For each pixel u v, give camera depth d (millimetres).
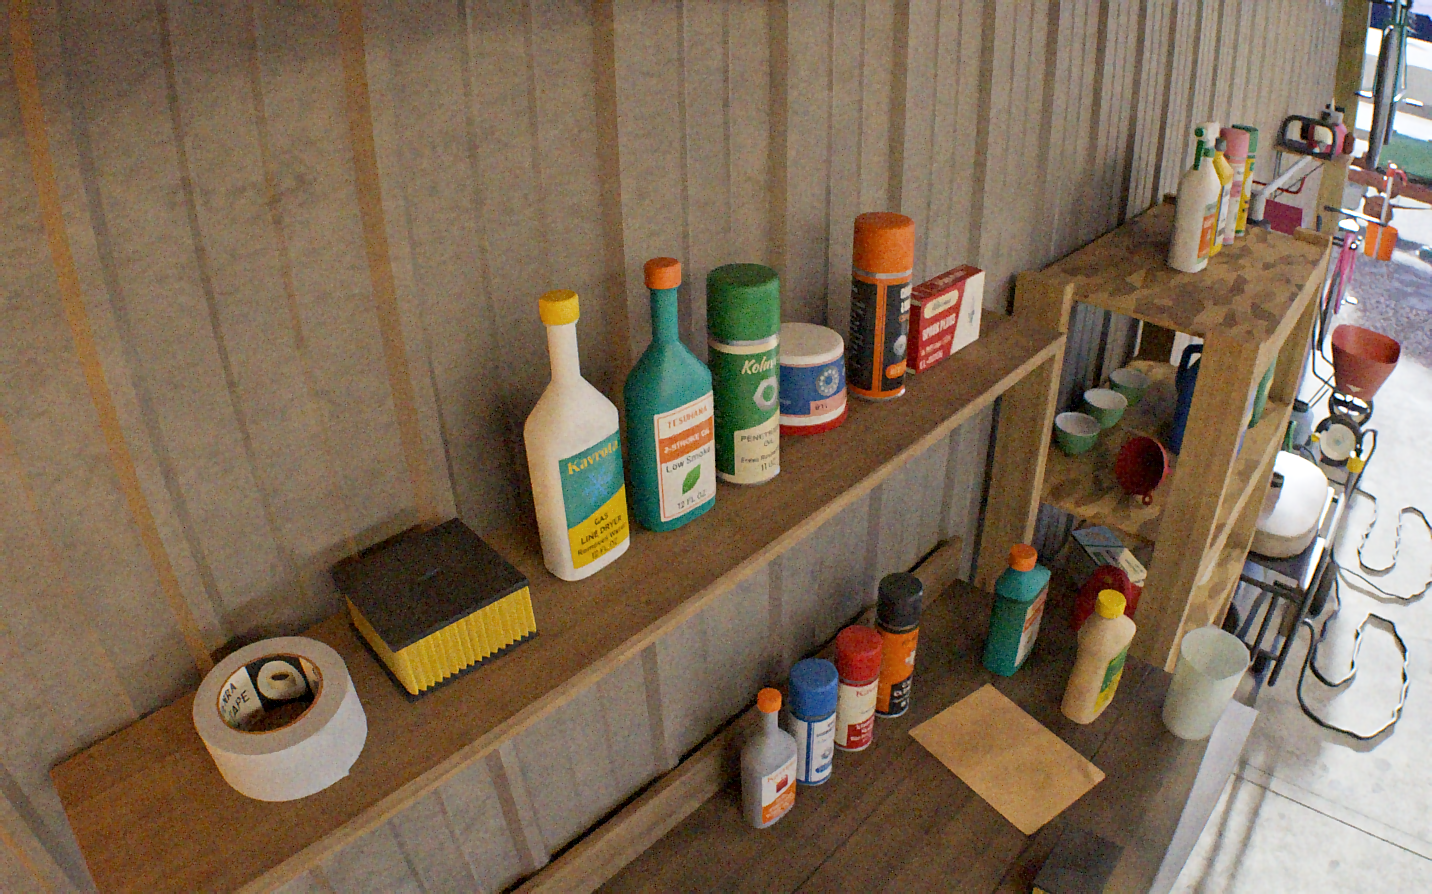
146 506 541
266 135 541
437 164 658
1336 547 3164
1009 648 1394
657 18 769
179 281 528
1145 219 1876
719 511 831
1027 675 1427
